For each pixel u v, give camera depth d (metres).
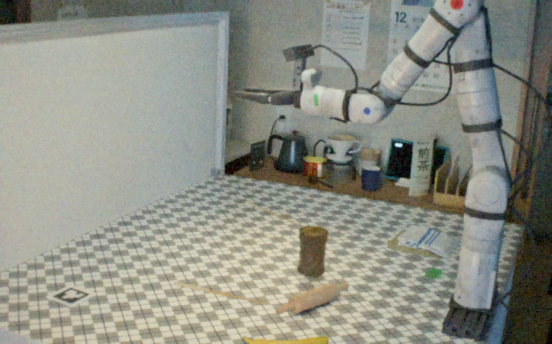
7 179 1.699
